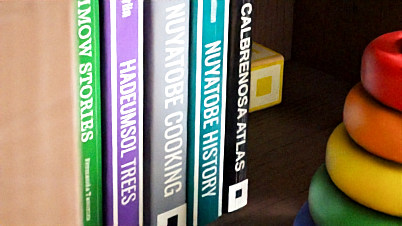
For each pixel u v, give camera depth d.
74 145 0.159
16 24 0.145
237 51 0.539
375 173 0.461
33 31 0.147
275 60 0.686
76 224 0.165
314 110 0.697
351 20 0.723
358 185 0.465
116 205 0.524
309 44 0.758
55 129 0.156
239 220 0.571
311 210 0.493
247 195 0.595
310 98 0.714
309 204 0.497
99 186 0.516
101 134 0.511
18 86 0.149
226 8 0.524
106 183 0.519
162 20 0.498
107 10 0.483
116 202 0.523
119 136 0.511
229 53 0.539
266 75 0.685
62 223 0.163
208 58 0.526
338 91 0.726
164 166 0.530
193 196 0.555
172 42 0.506
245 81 0.550
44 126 0.154
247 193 0.597
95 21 0.480
